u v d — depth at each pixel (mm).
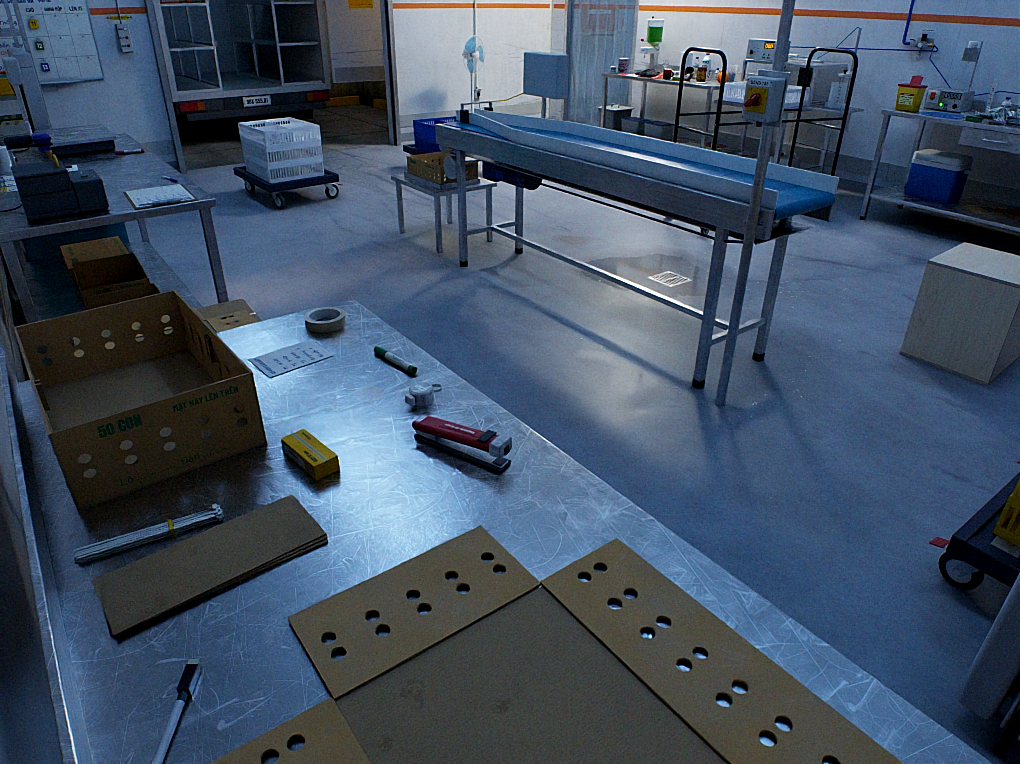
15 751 741
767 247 4845
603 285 4168
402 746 695
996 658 1490
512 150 3666
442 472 1109
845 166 6233
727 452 2641
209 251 2711
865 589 2021
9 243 2289
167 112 6545
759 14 6473
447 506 1035
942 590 2014
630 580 894
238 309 2468
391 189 6227
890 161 5901
